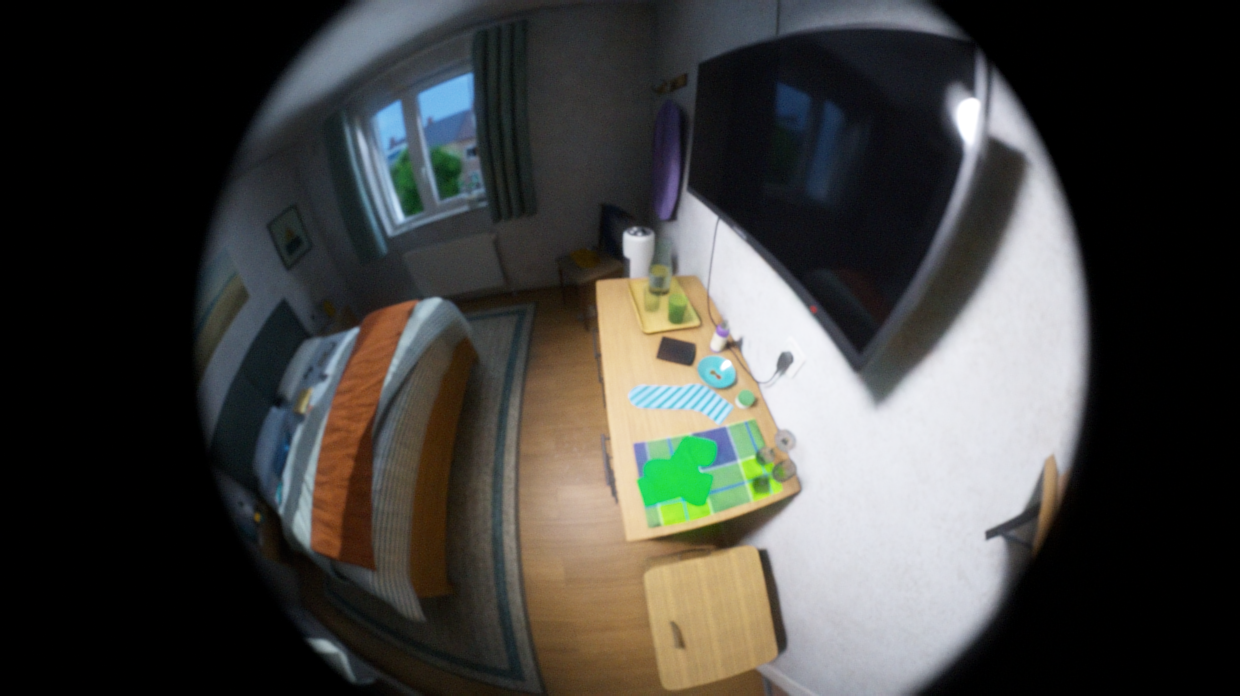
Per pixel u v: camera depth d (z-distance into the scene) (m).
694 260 1.155
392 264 1.678
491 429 1.357
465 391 1.520
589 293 2.291
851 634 0.166
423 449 0.899
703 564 0.522
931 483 0.173
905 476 0.229
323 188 0.755
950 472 0.143
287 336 0.700
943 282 0.174
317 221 0.912
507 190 1.476
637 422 0.631
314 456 0.447
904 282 0.159
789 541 0.523
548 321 2.026
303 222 0.725
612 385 0.705
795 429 0.559
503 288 2.249
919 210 0.119
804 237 0.300
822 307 0.291
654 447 0.585
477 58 0.660
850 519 0.331
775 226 0.359
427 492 0.823
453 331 1.322
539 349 1.819
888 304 0.185
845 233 0.226
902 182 0.126
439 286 1.949
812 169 0.244
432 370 1.082
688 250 1.213
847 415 0.389
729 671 0.255
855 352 0.240
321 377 0.796
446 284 1.957
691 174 0.648
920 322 0.225
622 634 0.649
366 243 1.263
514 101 0.990
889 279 0.178
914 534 0.168
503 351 1.784
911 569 0.137
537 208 1.779
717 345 0.769
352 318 1.481
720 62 0.322
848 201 0.206
